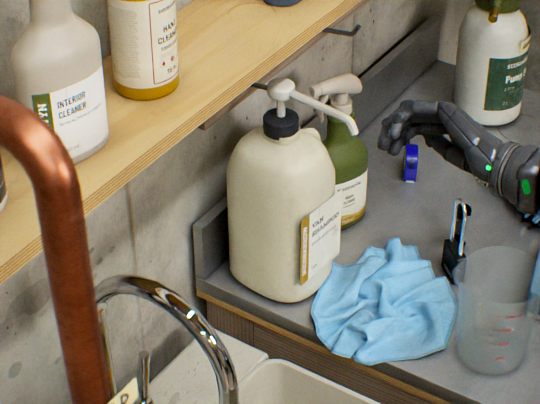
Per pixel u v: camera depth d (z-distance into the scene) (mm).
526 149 1118
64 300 512
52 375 1438
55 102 1072
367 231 1748
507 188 1119
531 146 1126
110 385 1330
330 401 1553
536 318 1576
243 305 1631
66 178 474
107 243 1450
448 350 1532
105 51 1305
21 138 467
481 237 1734
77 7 1230
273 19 1381
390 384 1553
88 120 1112
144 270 1554
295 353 1639
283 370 1578
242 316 1648
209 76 1268
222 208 1633
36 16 1033
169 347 1693
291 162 1487
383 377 1538
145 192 1488
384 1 1944
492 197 1818
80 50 1064
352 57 1908
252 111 1667
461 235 1595
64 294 509
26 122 468
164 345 1677
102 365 549
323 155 1518
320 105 1436
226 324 1699
